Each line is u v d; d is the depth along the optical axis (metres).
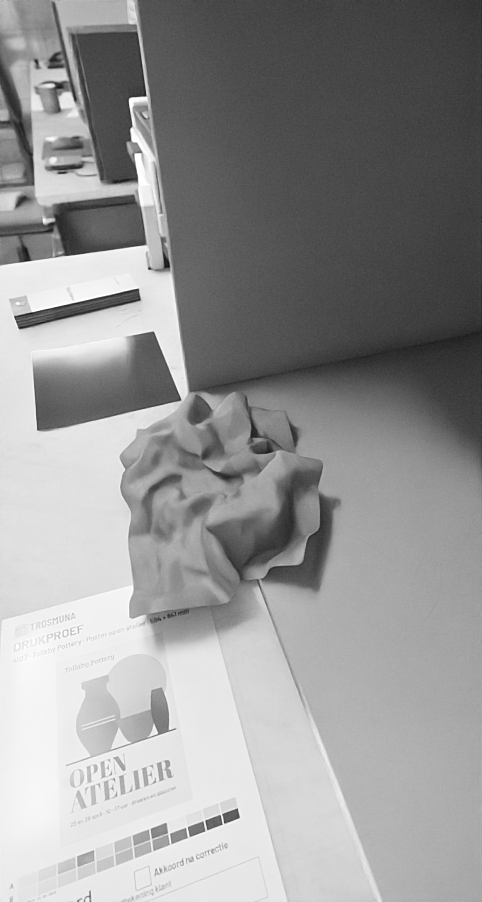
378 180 0.435
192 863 0.265
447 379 0.542
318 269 0.476
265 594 0.363
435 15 0.363
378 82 0.381
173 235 0.411
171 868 0.263
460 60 0.389
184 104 0.351
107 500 0.441
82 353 0.602
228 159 0.385
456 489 0.432
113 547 0.406
